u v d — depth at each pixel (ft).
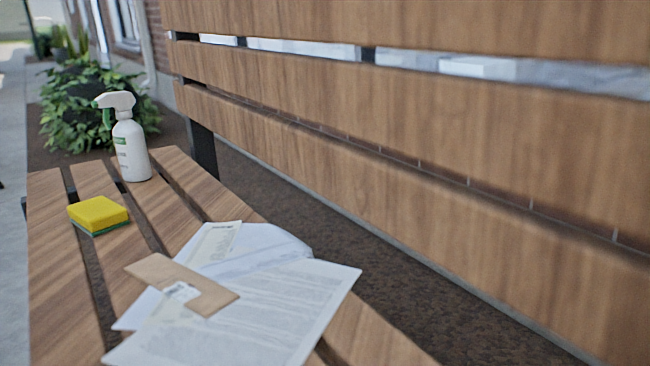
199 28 3.223
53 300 2.097
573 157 1.093
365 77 1.716
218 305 1.972
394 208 1.754
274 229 2.641
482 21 1.221
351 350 1.699
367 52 5.813
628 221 1.018
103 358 1.712
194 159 4.221
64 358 1.737
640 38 0.915
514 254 1.312
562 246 1.174
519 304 1.340
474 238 1.432
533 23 1.100
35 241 2.662
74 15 32.967
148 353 1.736
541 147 1.159
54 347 1.798
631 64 0.942
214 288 2.092
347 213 6.193
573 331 1.205
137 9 13.456
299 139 2.302
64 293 2.146
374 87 1.684
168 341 1.790
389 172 1.729
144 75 15.861
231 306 1.980
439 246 1.582
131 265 2.329
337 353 1.715
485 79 1.306
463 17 1.270
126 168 3.462
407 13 1.451
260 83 2.550
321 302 1.977
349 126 1.887
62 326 1.918
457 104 1.363
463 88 1.329
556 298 1.226
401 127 1.606
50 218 2.956
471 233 1.438
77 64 12.914
